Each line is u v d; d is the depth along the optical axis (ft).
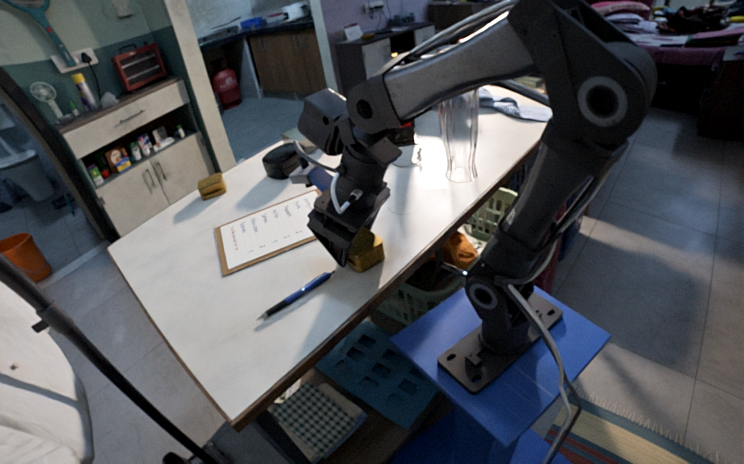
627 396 3.440
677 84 8.477
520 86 1.220
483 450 2.139
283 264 2.121
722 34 7.882
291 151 2.892
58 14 5.436
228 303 1.932
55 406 1.536
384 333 4.012
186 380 4.435
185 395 4.251
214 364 1.625
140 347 4.952
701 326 3.865
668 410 3.213
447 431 3.535
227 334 1.762
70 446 1.447
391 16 11.441
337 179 1.590
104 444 3.749
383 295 1.877
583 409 3.447
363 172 1.584
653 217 5.591
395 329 4.063
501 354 1.614
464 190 2.446
